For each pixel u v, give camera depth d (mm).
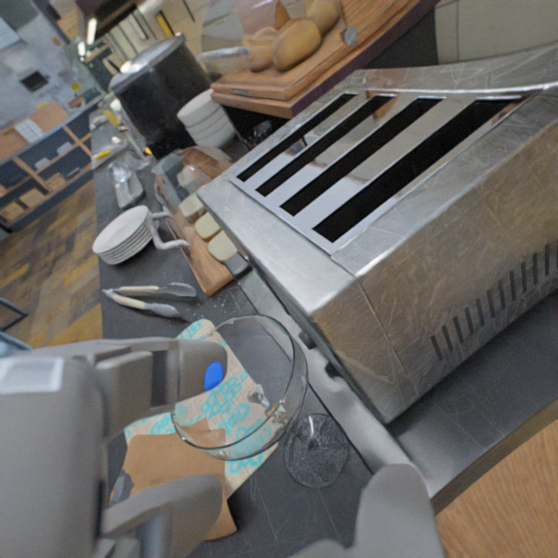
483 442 297
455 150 254
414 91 344
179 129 1208
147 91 1126
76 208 5599
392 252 223
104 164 1931
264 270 274
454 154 252
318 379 409
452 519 374
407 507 76
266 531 331
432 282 254
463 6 545
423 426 325
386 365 279
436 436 315
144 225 873
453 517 372
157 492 133
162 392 130
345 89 434
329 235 288
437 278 254
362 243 238
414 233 224
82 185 6511
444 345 302
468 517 391
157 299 707
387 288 237
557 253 306
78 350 101
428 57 571
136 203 1194
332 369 409
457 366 337
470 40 560
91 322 2788
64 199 6496
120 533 116
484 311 303
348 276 224
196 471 389
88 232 4435
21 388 54
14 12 8774
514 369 321
